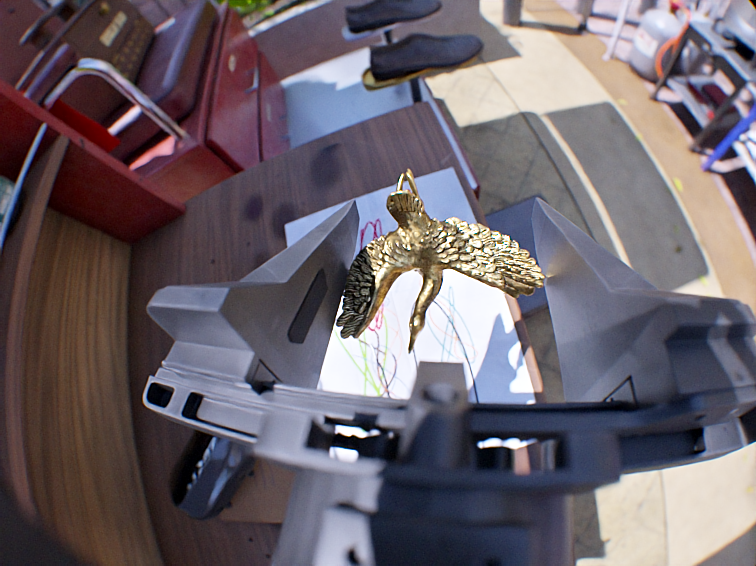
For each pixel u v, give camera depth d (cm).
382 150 36.2
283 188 38.5
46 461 21.2
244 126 64.4
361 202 34.8
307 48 114.4
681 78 84.4
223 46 61.2
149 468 33.4
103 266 38.6
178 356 7.5
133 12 47.9
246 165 61.3
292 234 36.1
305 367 10.0
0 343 15.2
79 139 24.4
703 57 78.4
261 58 87.8
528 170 109.2
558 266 9.1
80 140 24.5
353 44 117.4
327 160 37.9
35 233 18.7
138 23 50.0
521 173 109.6
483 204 110.5
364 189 35.3
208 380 7.4
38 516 17.1
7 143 18.6
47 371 25.6
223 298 6.1
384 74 63.3
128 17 46.1
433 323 29.3
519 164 110.8
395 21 71.0
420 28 114.1
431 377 5.4
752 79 45.4
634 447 5.1
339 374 30.3
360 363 30.1
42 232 28.4
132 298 41.8
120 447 32.3
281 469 28.8
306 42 111.3
